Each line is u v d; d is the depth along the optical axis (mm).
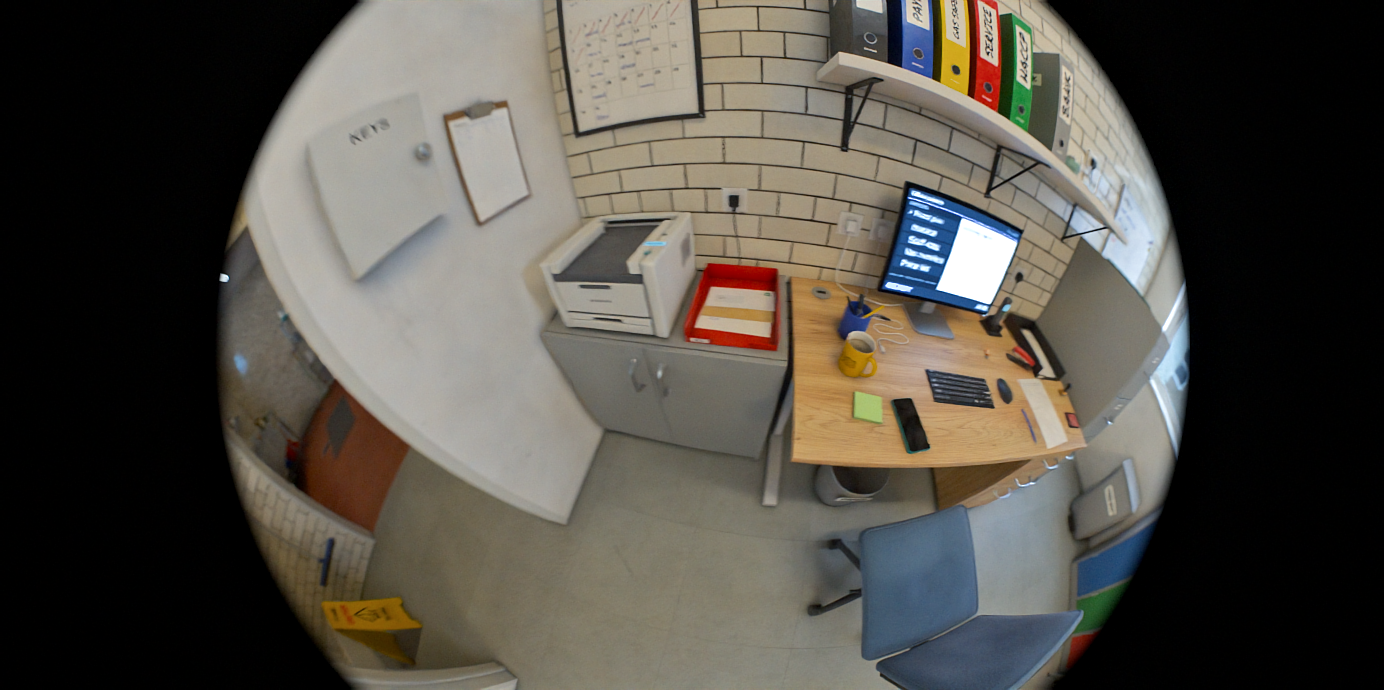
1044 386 507
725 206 847
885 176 632
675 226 751
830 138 606
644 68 534
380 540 659
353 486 832
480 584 733
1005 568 514
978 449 449
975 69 157
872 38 221
